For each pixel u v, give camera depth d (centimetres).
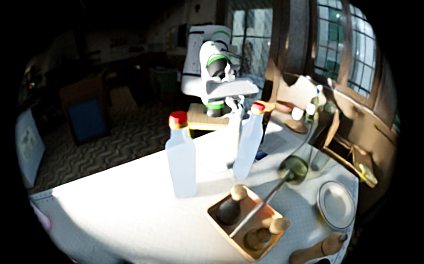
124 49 406.3
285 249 20.4
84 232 17.2
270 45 112.8
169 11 236.8
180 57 260.9
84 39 270.2
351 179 36.1
